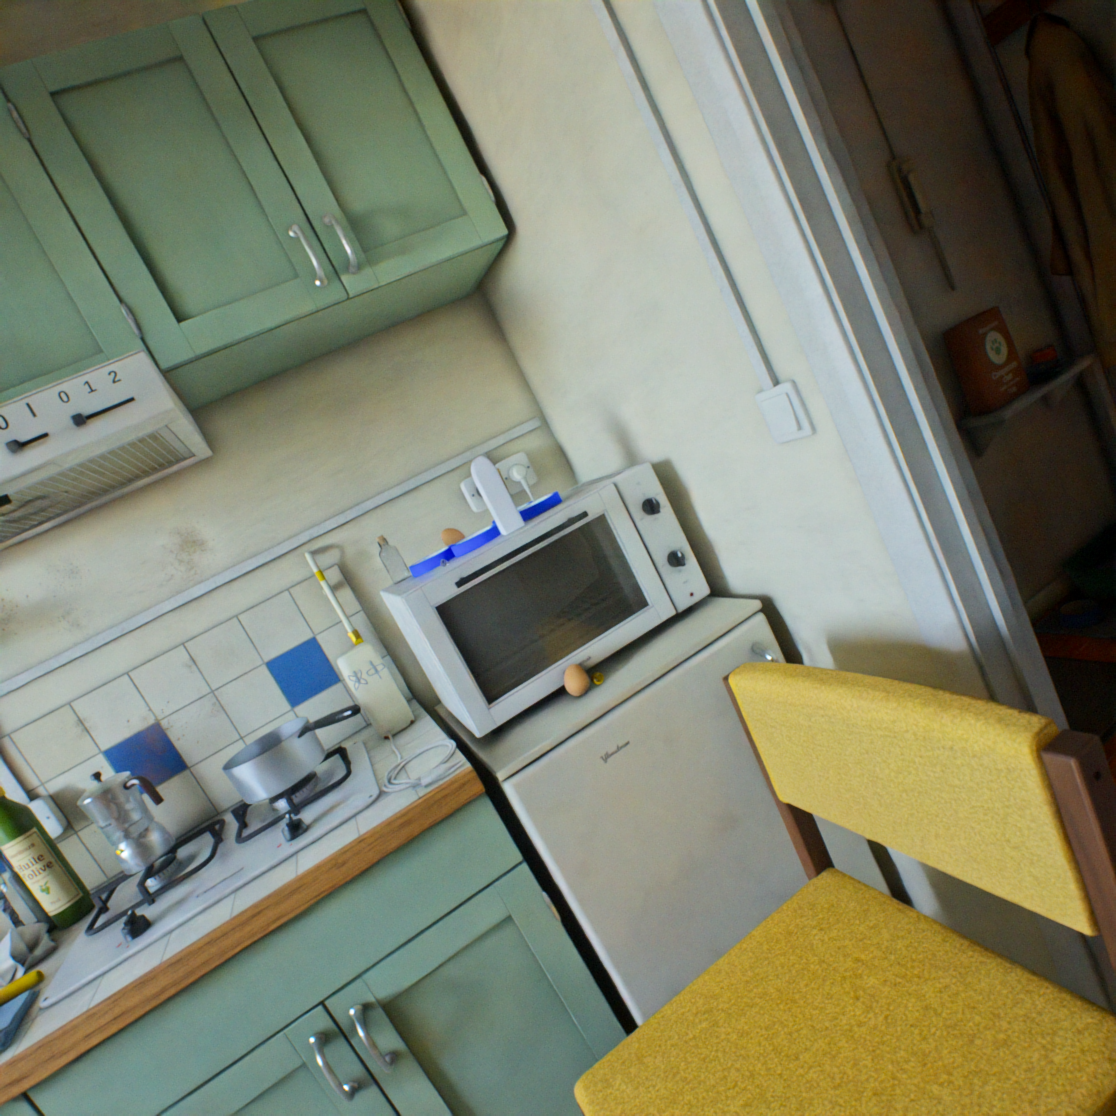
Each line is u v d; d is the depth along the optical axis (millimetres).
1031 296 2316
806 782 976
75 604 1375
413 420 1607
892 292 841
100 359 1114
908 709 734
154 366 1067
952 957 859
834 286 810
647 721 1147
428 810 1023
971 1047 747
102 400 996
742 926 1214
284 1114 980
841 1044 817
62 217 1093
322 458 1538
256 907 942
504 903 1086
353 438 1561
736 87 773
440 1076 1059
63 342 1102
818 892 1062
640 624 1275
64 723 1362
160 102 1147
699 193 915
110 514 1395
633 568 1273
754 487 1137
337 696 1544
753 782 1220
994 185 2255
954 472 861
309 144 1230
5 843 1193
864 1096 751
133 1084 908
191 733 1442
